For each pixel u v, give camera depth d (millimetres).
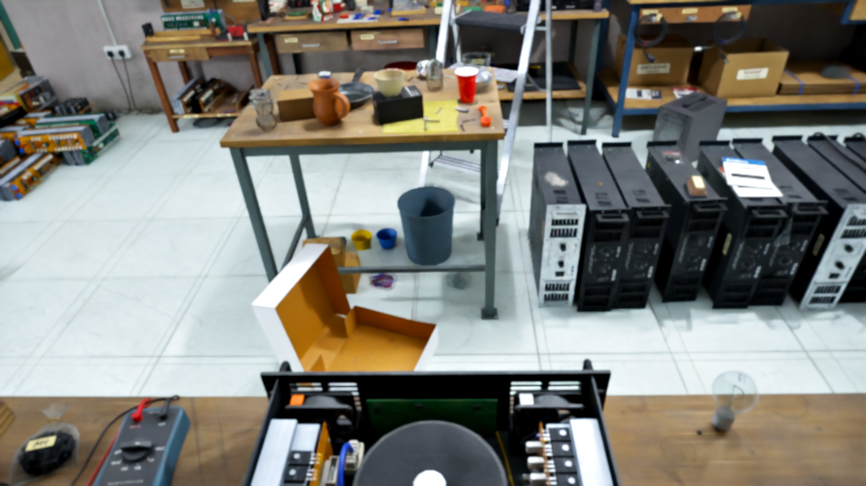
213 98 3984
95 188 3311
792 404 869
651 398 893
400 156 3455
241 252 2700
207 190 3222
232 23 3875
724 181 2112
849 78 3428
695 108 3030
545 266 2150
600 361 2033
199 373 2076
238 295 2436
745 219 1959
